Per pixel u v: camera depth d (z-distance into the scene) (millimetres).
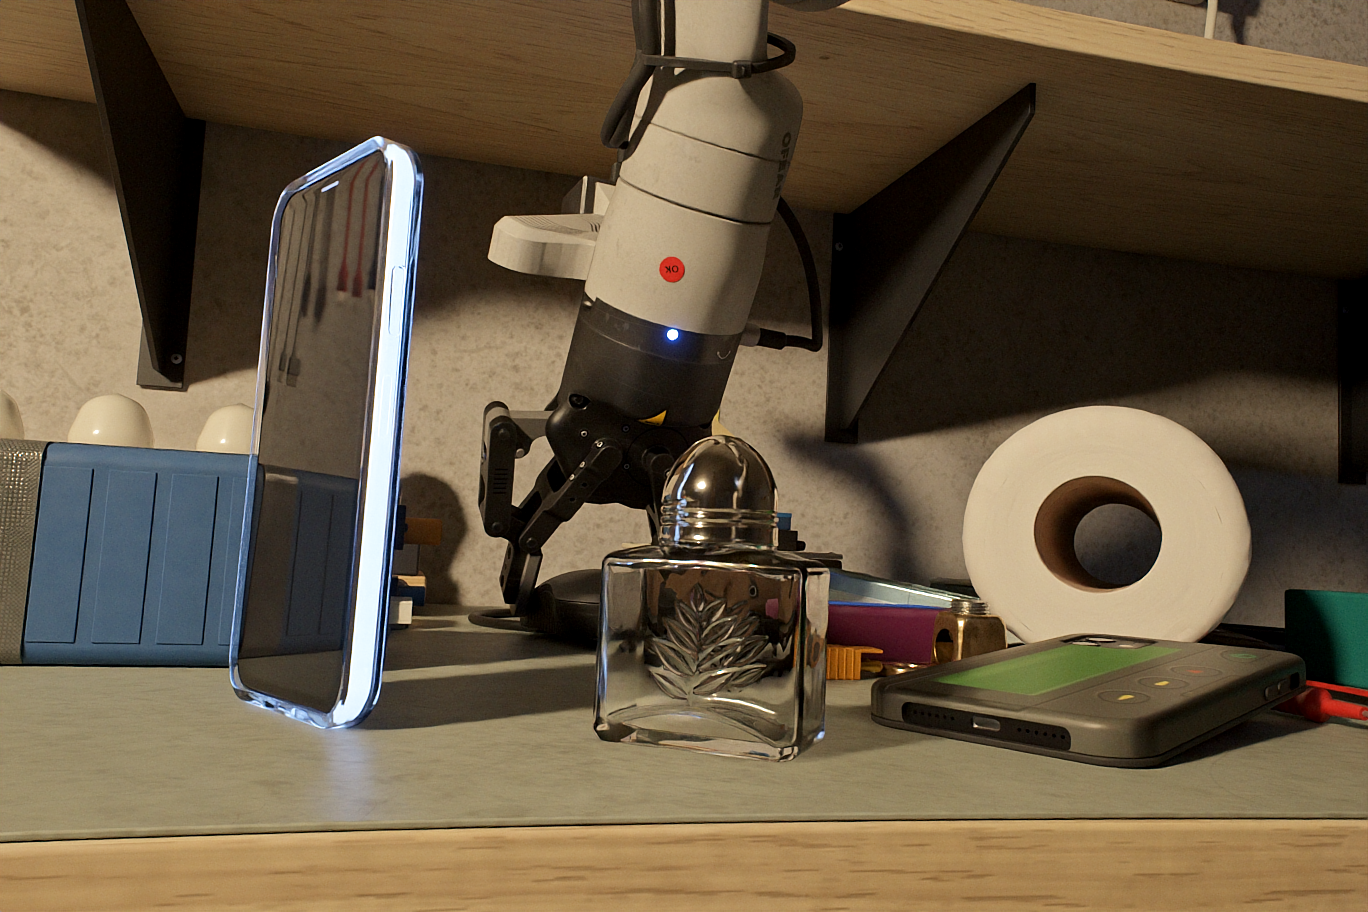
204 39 617
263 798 186
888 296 776
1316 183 753
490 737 252
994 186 784
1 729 238
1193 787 239
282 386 294
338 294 273
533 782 207
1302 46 999
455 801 189
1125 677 314
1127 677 314
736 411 829
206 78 670
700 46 406
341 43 611
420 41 603
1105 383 918
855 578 619
